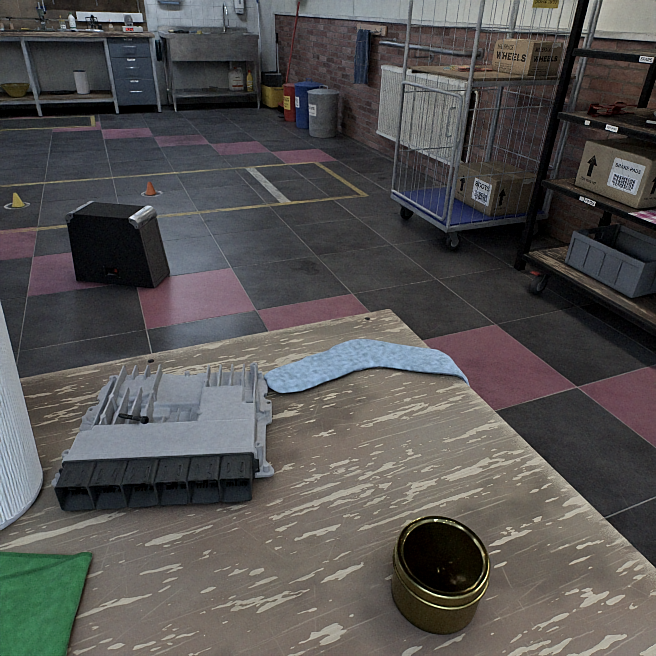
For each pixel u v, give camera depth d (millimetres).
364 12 5342
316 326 837
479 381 2036
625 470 1657
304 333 818
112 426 567
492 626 436
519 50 2787
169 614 437
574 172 3122
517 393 1978
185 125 6138
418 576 412
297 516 524
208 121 6386
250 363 746
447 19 4167
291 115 6470
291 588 459
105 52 6247
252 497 543
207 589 456
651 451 1733
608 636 431
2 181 4076
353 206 3795
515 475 579
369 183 4307
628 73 2700
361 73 5116
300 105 6020
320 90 5585
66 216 2485
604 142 2271
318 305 2520
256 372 682
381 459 594
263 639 421
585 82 2945
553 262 2586
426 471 580
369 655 413
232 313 2432
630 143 2264
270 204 3782
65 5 6384
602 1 2657
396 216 3637
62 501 512
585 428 1821
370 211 3711
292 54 6992
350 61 5505
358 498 545
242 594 453
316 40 6203
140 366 732
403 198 3395
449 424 647
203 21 7037
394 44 4348
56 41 6543
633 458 1703
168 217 3495
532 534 514
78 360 2081
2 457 471
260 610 442
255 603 447
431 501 545
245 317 2404
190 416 625
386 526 517
